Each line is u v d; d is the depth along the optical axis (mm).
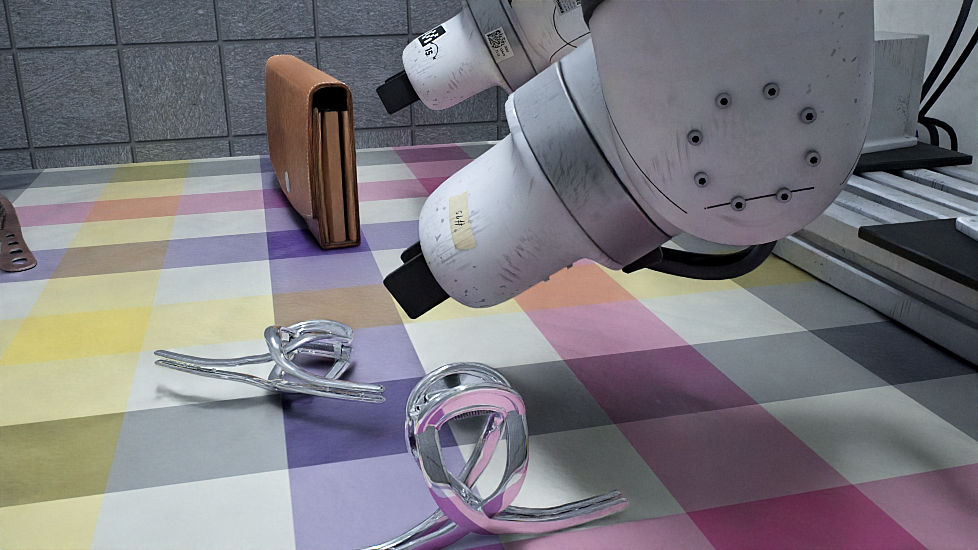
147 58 818
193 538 293
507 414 271
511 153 320
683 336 444
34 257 569
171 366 384
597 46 253
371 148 894
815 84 238
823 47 234
